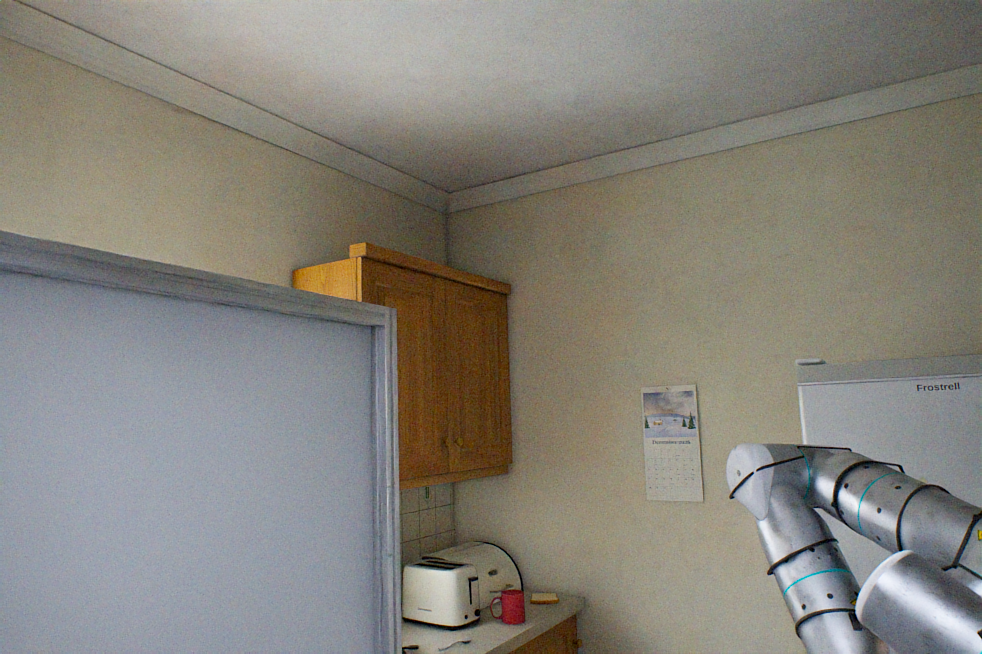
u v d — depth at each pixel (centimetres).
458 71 203.4
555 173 286.3
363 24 177.7
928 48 197.1
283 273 233.0
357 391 140.0
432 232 309.2
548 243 288.8
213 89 207.8
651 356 259.9
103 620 91.5
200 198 208.0
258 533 115.2
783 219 238.9
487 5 171.2
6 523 82.6
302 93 213.7
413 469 231.0
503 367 287.6
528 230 294.8
